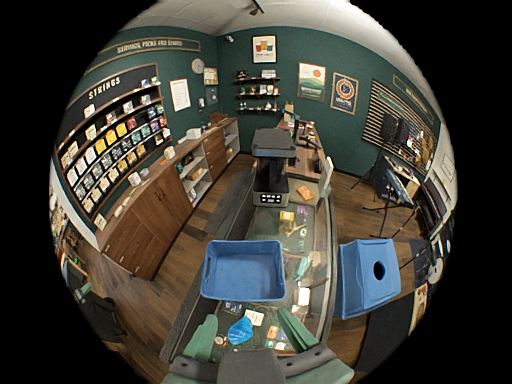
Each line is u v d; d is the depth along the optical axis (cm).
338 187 218.7
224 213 187.2
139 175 114.1
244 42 132.9
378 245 55.2
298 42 110.0
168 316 81.4
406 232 116.9
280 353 19.5
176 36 63.5
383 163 174.1
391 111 106.0
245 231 97.7
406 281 57.5
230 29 104.5
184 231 165.9
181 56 98.0
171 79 107.9
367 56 63.5
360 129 173.1
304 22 63.5
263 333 41.6
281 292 34.9
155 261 112.9
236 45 139.8
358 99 138.1
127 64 35.1
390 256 45.2
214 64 169.2
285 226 87.3
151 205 106.8
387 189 172.4
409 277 57.5
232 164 282.8
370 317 54.0
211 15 49.5
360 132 176.8
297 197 103.9
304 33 90.7
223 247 47.3
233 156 284.9
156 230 115.8
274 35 110.1
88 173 42.6
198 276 44.9
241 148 306.4
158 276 114.9
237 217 74.0
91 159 40.6
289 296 72.5
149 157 123.6
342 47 80.9
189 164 171.7
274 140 52.5
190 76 135.7
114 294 69.1
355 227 154.1
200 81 160.4
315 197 97.2
